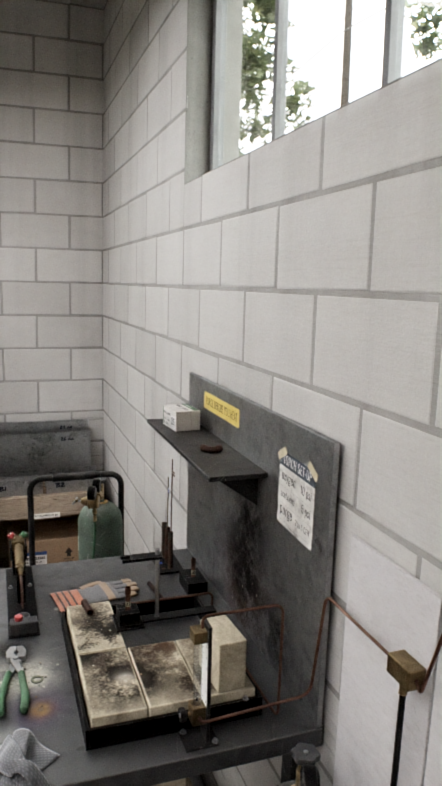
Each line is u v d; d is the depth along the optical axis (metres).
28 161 3.657
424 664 0.973
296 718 1.341
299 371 1.388
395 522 1.060
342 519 1.228
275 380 1.507
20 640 1.607
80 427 3.958
